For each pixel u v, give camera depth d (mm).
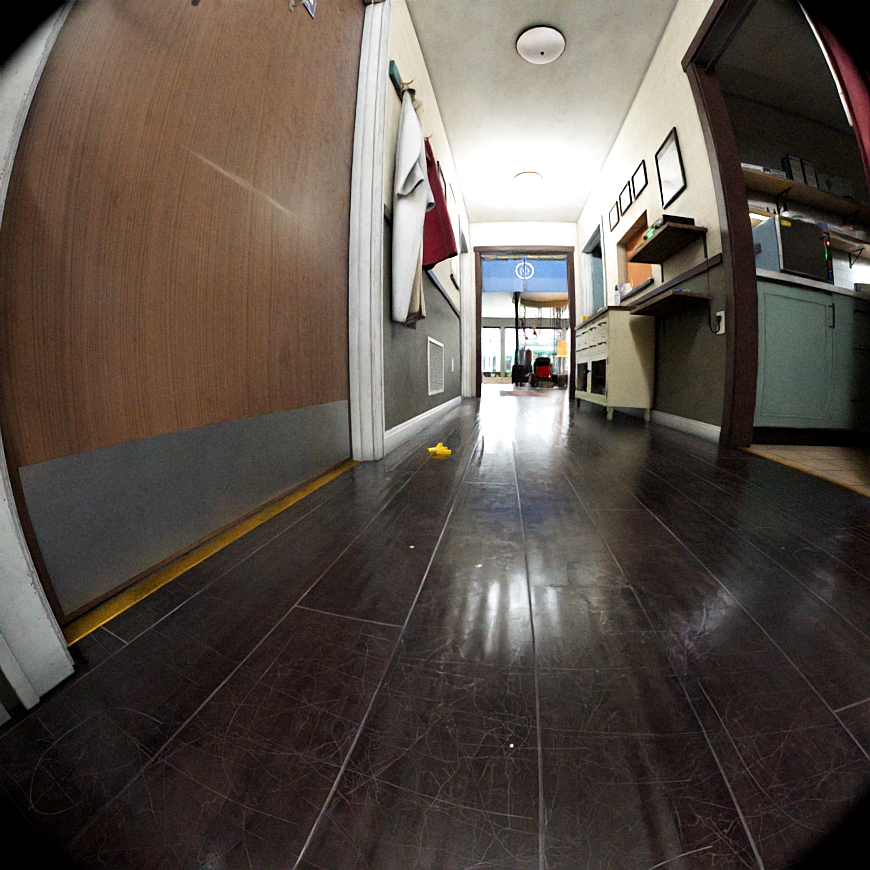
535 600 422
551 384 9134
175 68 312
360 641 350
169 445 469
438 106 2113
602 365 2755
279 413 776
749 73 1094
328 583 466
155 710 210
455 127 2392
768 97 1211
